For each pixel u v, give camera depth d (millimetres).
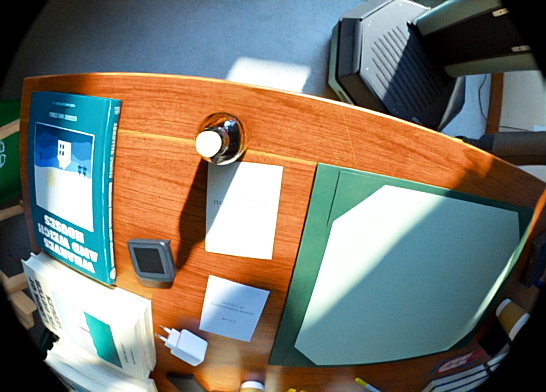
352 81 729
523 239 285
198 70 929
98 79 235
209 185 265
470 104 936
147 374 311
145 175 264
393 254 282
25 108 239
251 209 272
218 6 859
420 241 278
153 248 267
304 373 347
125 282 303
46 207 252
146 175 264
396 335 322
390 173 261
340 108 245
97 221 254
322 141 254
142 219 277
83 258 269
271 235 279
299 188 266
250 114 248
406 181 260
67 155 234
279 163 260
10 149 716
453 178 262
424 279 294
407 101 706
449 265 289
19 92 908
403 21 638
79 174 239
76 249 266
